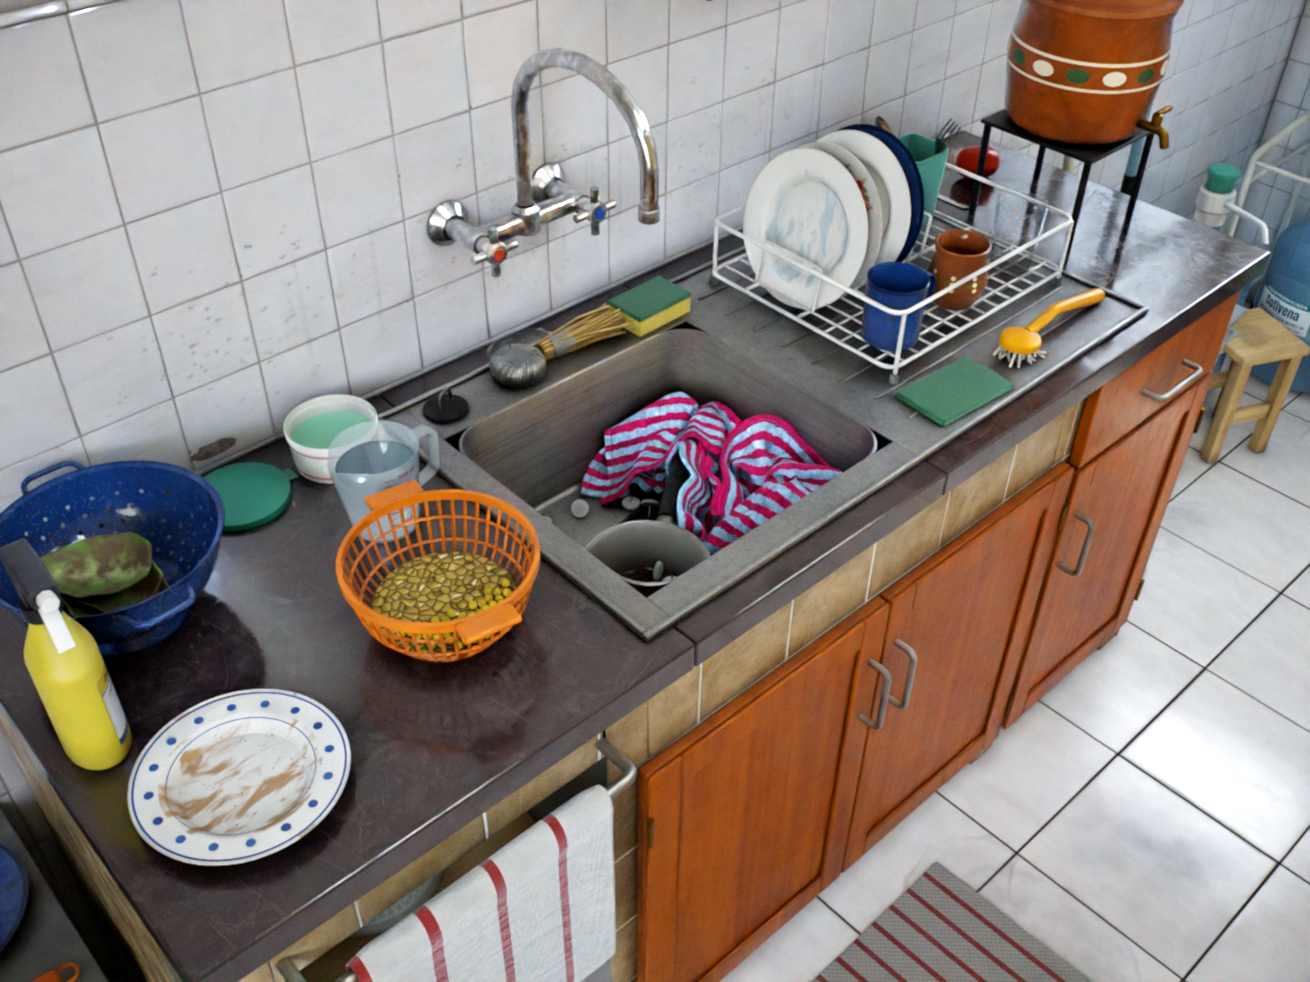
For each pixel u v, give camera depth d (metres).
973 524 1.762
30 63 1.169
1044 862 2.144
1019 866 2.137
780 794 1.706
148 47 1.237
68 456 1.394
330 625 1.335
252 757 1.196
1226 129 3.147
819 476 1.624
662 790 1.444
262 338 1.495
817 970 1.988
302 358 1.549
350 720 1.237
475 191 1.607
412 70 1.457
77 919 1.747
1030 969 1.986
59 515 1.353
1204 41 2.825
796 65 1.913
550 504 1.758
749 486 1.718
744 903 1.811
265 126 1.364
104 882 1.313
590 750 1.340
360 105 1.432
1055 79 1.828
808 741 1.683
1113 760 2.312
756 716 1.519
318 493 1.501
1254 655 2.515
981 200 2.098
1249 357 2.796
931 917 2.056
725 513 1.657
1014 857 2.151
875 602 1.633
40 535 1.339
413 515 1.363
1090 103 1.831
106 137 1.252
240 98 1.329
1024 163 2.208
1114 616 2.408
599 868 1.334
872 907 2.075
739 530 1.627
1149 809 2.229
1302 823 2.208
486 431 1.621
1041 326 1.730
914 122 2.200
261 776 1.179
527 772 1.218
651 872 1.530
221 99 1.315
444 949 1.198
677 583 1.385
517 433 1.661
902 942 2.021
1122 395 1.851
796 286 1.789
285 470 1.529
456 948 1.212
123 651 1.299
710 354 1.782
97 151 1.252
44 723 1.229
